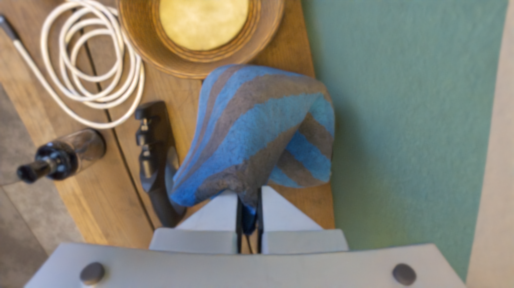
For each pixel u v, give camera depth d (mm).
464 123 112
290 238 79
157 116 322
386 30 159
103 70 325
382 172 224
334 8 234
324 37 288
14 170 1148
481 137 104
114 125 346
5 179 1161
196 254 61
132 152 367
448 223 138
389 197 218
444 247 145
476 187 112
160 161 315
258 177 119
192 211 405
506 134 92
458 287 51
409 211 185
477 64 98
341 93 285
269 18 283
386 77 178
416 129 156
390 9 147
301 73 345
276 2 265
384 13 155
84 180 377
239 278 55
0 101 1032
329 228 432
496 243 107
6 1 287
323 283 54
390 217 222
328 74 313
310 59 339
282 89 171
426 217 162
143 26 286
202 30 306
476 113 104
